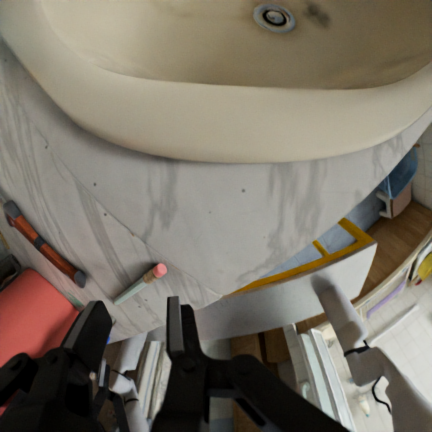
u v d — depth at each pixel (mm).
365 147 57
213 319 476
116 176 70
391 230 886
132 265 102
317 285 404
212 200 79
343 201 80
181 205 80
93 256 99
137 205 79
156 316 140
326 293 406
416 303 646
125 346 438
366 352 206
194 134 54
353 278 408
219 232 89
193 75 136
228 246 94
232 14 88
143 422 174
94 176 69
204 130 54
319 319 968
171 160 69
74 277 97
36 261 110
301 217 85
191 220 85
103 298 130
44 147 53
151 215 83
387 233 909
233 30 105
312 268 388
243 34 109
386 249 851
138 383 691
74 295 136
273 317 485
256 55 126
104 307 65
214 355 1401
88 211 79
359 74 85
